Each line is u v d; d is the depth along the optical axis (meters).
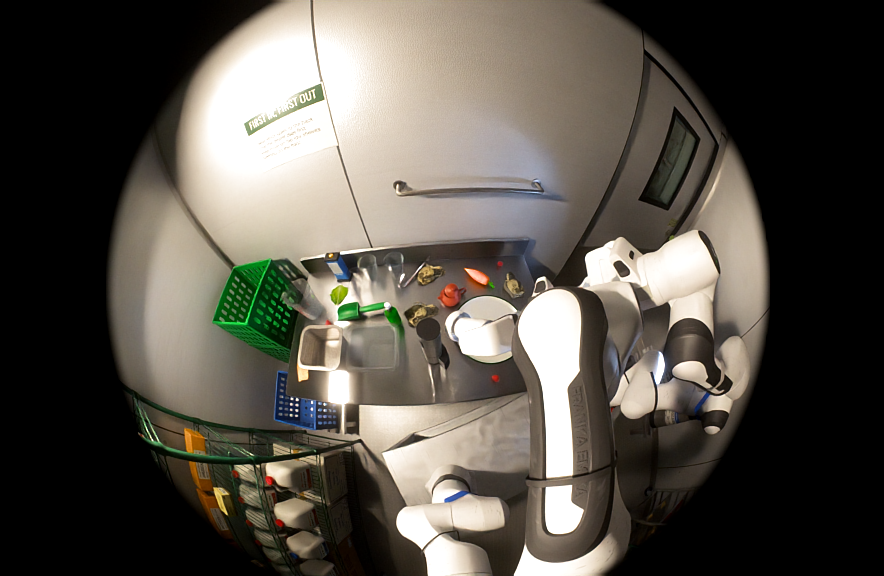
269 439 0.793
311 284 0.876
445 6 0.131
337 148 0.479
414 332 0.744
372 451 1.138
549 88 0.331
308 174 0.529
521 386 0.620
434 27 0.198
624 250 0.235
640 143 0.407
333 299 0.824
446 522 0.228
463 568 0.089
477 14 0.152
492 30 0.197
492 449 0.600
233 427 0.528
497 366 0.665
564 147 0.497
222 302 0.636
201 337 0.524
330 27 0.137
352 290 0.850
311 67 0.235
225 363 0.660
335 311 0.797
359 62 0.267
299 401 1.114
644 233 0.861
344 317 0.778
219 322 0.556
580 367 0.116
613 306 0.191
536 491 0.078
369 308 0.756
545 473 0.085
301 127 0.385
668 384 0.274
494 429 0.643
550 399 0.120
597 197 0.659
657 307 1.165
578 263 1.113
